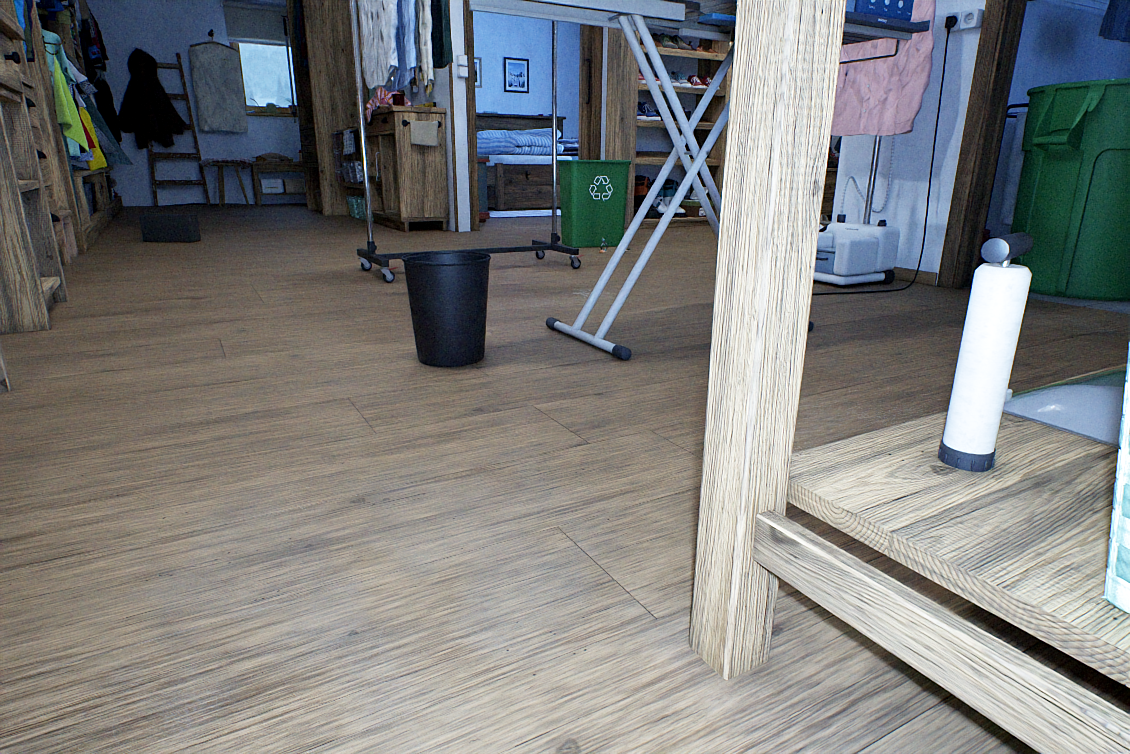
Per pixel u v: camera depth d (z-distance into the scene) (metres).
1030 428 0.772
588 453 1.186
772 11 0.503
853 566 0.542
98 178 5.007
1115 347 1.924
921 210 2.905
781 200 0.533
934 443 0.728
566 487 1.061
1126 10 3.191
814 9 0.499
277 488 1.049
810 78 0.515
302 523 0.948
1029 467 0.672
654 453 1.189
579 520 0.965
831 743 0.596
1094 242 2.557
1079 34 3.707
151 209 6.797
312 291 2.628
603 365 1.704
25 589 0.797
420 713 0.624
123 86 6.936
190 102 7.252
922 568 0.531
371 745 0.589
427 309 1.626
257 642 0.713
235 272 3.052
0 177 1.859
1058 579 0.489
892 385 1.571
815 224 0.559
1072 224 2.574
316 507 0.992
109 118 6.420
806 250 0.562
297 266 3.243
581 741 0.595
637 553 0.883
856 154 3.138
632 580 0.826
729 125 0.557
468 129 4.761
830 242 3.014
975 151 2.665
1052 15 3.544
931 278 2.897
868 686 0.662
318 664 0.683
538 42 8.954
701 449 1.208
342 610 0.766
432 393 1.485
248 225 5.242
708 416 0.633
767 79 0.516
